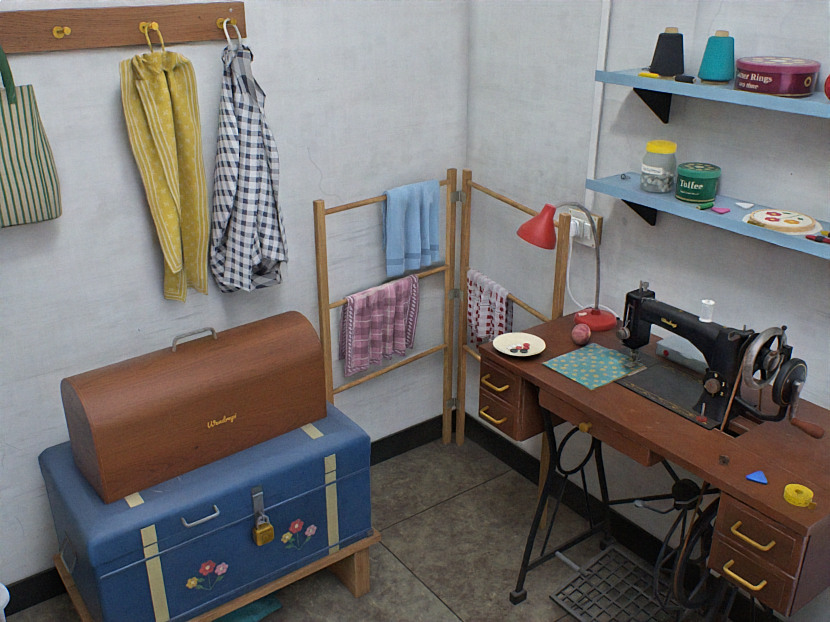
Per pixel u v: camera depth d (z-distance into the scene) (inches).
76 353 85.30
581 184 92.44
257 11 84.62
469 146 106.80
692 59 77.13
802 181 71.30
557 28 89.71
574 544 95.25
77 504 74.06
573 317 91.03
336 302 98.16
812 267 72.47
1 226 73.06
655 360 81.28
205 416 77.52
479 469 115.57
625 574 89.11
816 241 65.43
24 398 83.62
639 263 88.39
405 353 113.38
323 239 93.42
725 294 80.49
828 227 68.89
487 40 99.18
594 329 87.54
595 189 81.66
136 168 82.59
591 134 88.79
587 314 89.11
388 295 103.20
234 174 82.07
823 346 73.45
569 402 75.38
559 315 91.31
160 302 89.02
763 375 68.41
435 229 104.95
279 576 84.34
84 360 86.08
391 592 93.56
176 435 76.13
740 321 79.85
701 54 76.24
